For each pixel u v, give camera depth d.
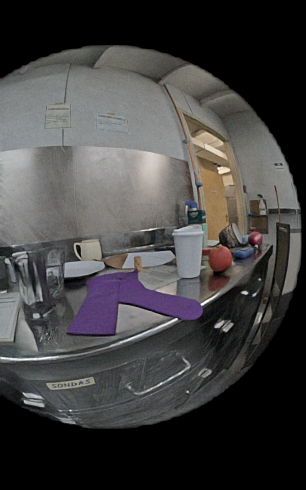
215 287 0.274
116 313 0.244
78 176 0.737
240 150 1.323
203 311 0.229
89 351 0.161
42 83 0.602
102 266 0.493
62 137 0.699
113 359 0.170
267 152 0.882
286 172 0.628
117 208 0.814
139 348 0.183
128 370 0.210
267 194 1.117
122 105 0.810
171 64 0.597
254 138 1.000
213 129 1.186
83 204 0.752
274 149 0.699
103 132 0.774
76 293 0.347
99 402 0.193
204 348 0.293
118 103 0.799
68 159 0.715
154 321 0.210
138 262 0.453
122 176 0.819
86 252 0.623
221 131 1.279
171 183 0.939
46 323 0.221
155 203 0.896
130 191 0.838
